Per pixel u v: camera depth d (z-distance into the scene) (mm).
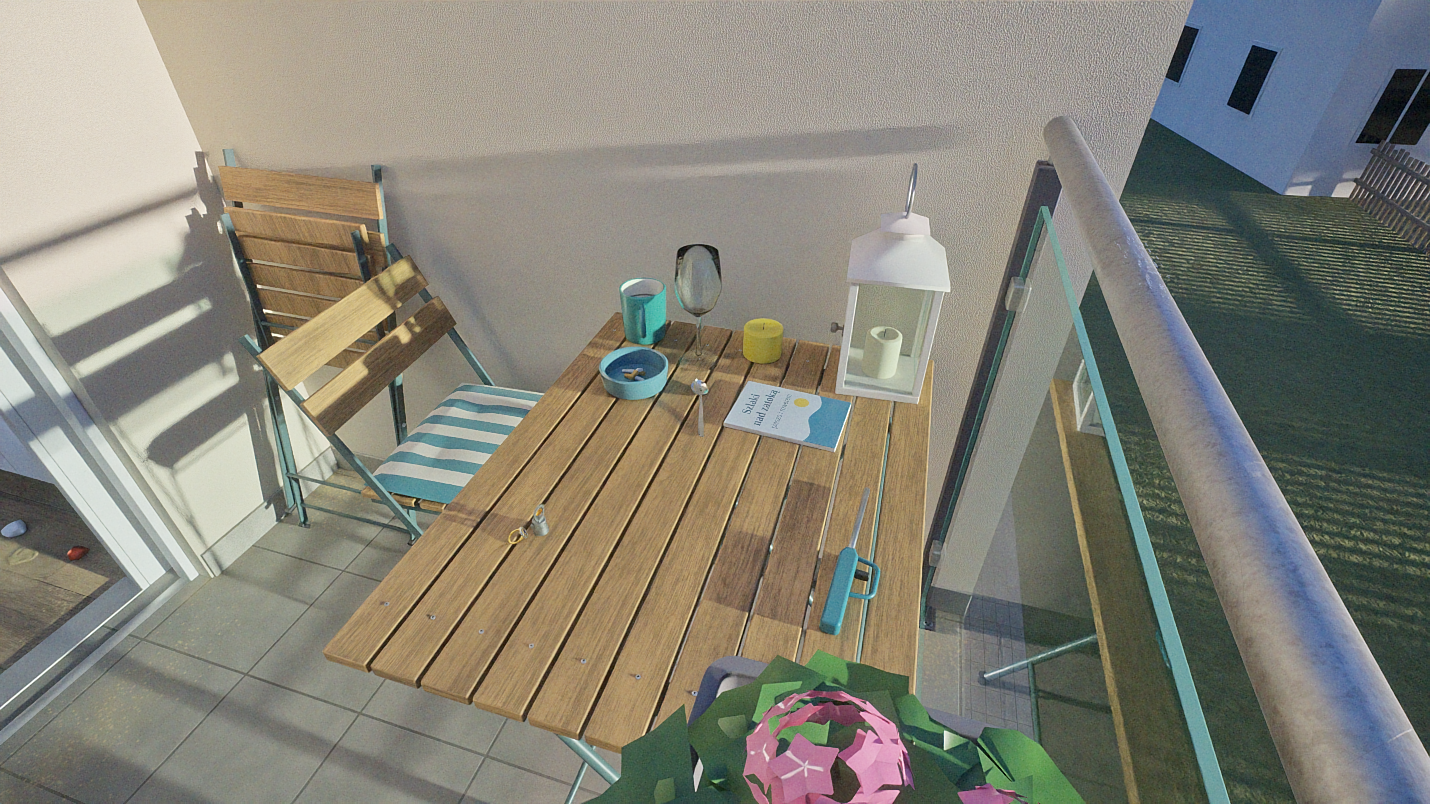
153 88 1353
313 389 1838
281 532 1796
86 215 1281
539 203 1291
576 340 1460
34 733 1354
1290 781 247
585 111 1159
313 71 1272
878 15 951
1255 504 324
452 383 1657
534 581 771
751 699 338
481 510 863
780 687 333
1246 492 331
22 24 1142
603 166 1208
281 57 1275
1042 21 900
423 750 1327
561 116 1177
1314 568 292
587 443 986
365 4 1166
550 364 1524
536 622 726
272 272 1482
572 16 1075
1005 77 949
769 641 707
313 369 1135
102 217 1307
